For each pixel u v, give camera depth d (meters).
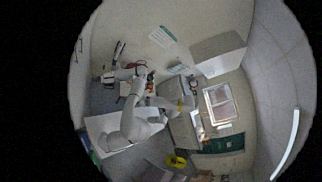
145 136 0.168
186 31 0.621
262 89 0.916
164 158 1.155
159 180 0.313
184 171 1.301
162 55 0.894
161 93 1.821
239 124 1.523
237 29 0.629
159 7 0.274
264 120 0.896
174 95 1.636
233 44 0.652
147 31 0.459
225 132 1.475
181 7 0.332
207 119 1.899
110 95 0.728
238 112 1.609
